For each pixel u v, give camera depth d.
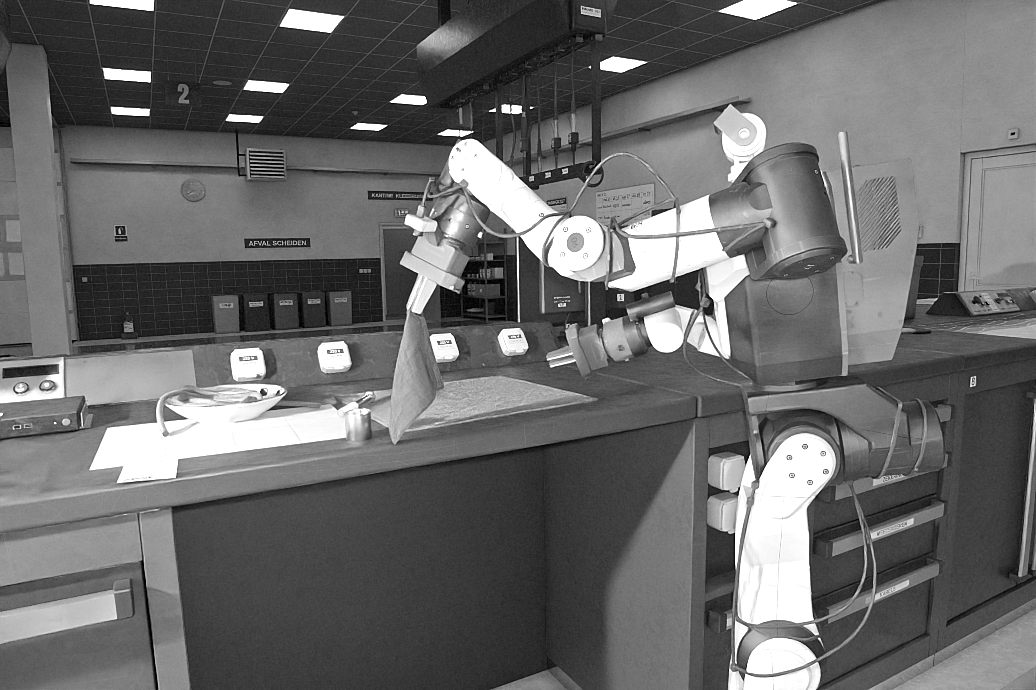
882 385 1.781
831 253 0.810
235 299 13.088
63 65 8.377
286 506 1.705
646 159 10.272
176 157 12.732
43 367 1.454
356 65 8.861
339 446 1.116
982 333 2.452
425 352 1.159
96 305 12.345
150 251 12.690
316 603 1.768
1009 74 5.871
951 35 6.274
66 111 10.847
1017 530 2.284
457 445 1.191
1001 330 2.533
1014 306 3.311
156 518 0.981
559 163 12.373
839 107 7.381
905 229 0.948
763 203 0.843
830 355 0.991
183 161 12.797
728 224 0.864
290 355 1.707
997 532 2.215
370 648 1.854
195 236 13.037
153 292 12.780
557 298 2.227
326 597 1.779
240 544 1.660
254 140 13.364
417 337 1.140
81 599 0.920
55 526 0.920
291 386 1.663
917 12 6.533
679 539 1.545
